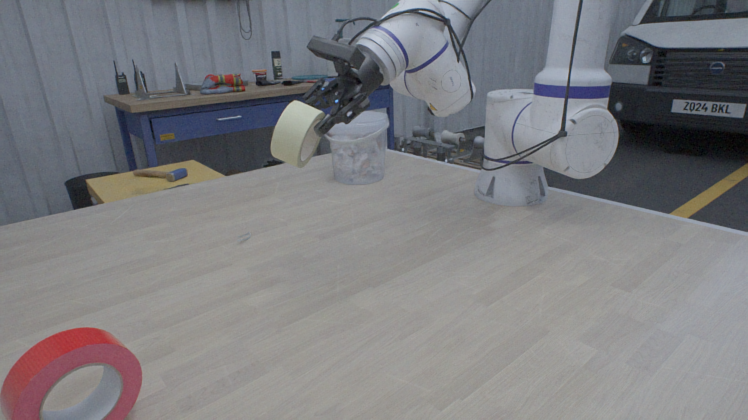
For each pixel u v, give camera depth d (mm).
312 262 947
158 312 792
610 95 4640
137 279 906
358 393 596
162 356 681
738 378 600
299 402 585
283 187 1433
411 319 746
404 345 684
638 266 884
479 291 819
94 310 806
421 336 703
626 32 4654
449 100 906
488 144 1228
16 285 902
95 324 766
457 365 639
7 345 722
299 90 2800
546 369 626
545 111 998
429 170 1554
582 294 798
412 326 728
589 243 985
